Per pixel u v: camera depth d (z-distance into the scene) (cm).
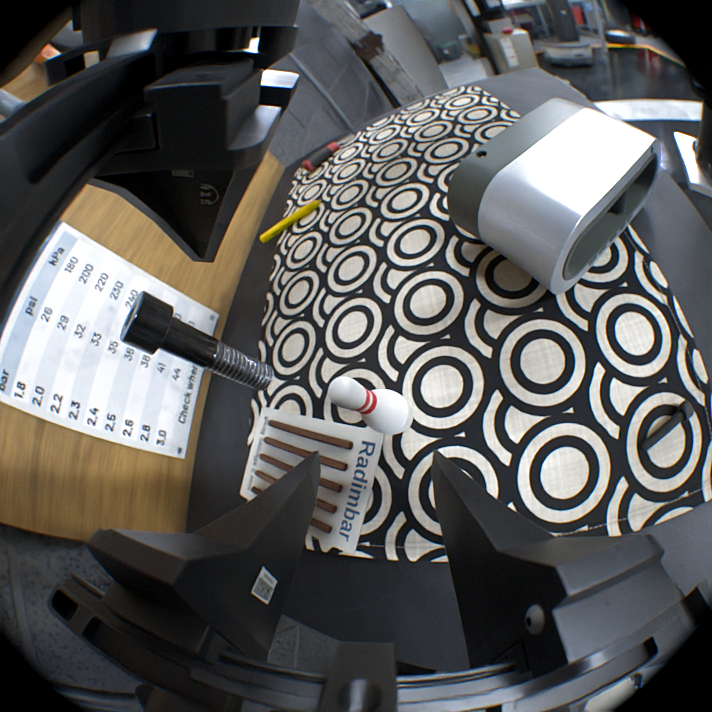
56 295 18.1
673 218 9.9
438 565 13.0
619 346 11.2
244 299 36.1
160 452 26.3
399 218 24.9
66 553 14.9
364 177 31.4
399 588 13.4
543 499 11.2
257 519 6.5
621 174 8.3
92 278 21.6
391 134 32.9
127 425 23.7
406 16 100.3
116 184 5.2
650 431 8.8
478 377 15.9
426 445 16.1
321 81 76.9
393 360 19.7
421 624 11.6
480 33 73.5
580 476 10.5
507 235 13.3
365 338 21.8
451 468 8.8
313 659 37.7
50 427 16.6
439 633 10.8
